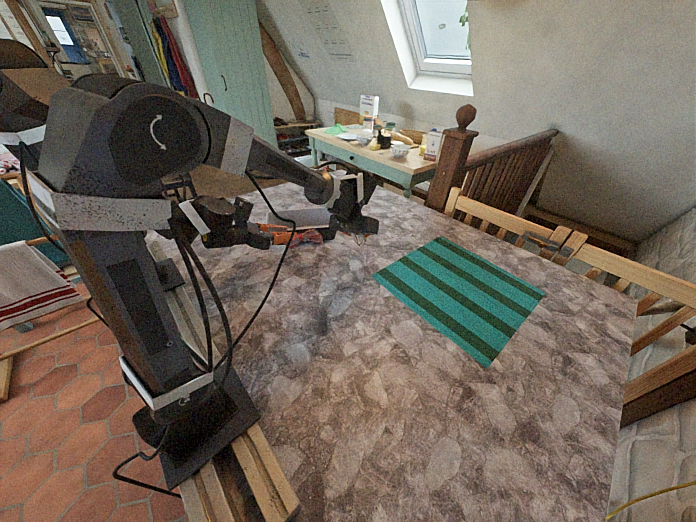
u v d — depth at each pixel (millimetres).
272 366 488
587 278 761
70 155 149
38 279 985
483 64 1825
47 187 153
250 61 2872
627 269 750
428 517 336
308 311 600
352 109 3584
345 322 580
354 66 2754
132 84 149
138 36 4016
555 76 1600
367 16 2076
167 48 3081
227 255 748
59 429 1017
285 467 369
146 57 4195
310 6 2369
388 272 728
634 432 879
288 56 3442
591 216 2535
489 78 1893
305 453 383
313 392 454
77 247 170
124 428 1032
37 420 1037
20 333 1338
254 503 337
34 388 1131
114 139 150
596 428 434
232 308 594
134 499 872
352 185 424
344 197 416
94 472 921
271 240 593
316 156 2424
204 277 208
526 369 514
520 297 678
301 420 418
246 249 777
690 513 567
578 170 2134
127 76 6691
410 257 791
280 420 416
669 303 907
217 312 582
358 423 419
